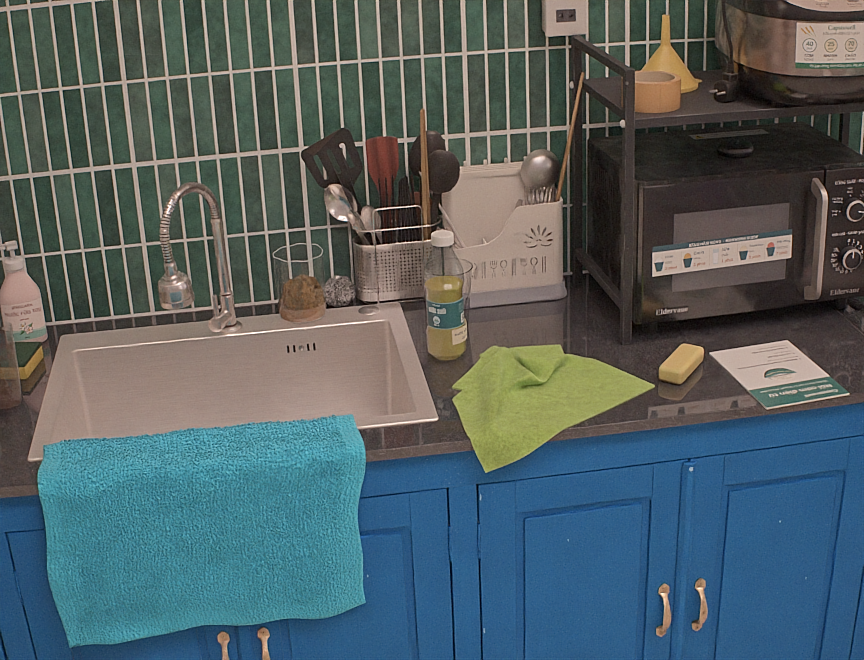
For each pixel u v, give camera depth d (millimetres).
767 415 1973
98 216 2289
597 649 2107
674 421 1930
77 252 2308
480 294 2330
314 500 1879
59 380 2122
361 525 1941
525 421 1928
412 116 2304
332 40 2229
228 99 2242
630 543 2031
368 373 2333
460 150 2342
